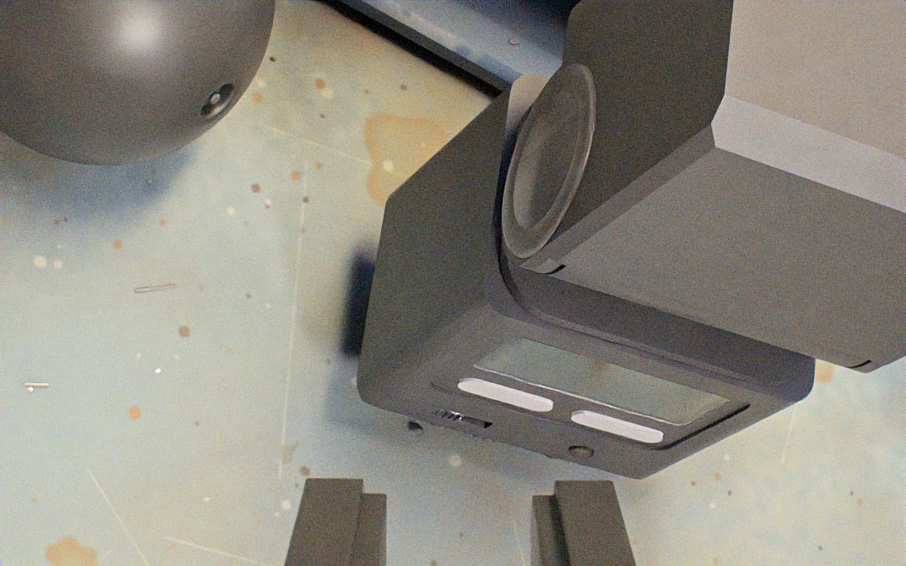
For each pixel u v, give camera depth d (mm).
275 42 439
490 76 448
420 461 424
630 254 327
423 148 446
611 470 417
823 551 454
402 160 443
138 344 408
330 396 420
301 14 444
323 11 446
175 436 405
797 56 297
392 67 449
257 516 407
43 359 399
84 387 401
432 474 424
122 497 397
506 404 394
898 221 305
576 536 178
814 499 457
